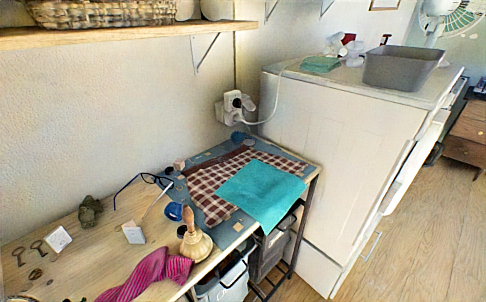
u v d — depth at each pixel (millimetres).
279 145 997
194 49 705
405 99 583
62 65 501
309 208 956
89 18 366
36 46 320
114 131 641
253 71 945
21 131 499
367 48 1757
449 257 1449
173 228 594
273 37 945
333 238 991
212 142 950
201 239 511
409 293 1269
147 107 680
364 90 646
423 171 2197
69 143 575
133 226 565
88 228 596
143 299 452
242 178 748
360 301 1234
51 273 496
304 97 801
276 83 868
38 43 320
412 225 1659
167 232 584
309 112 811
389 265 1404
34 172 549
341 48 876
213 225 590
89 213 590
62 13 343
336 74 771
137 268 493
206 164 816
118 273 496
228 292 829
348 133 735
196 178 744
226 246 546
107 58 555
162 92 694
